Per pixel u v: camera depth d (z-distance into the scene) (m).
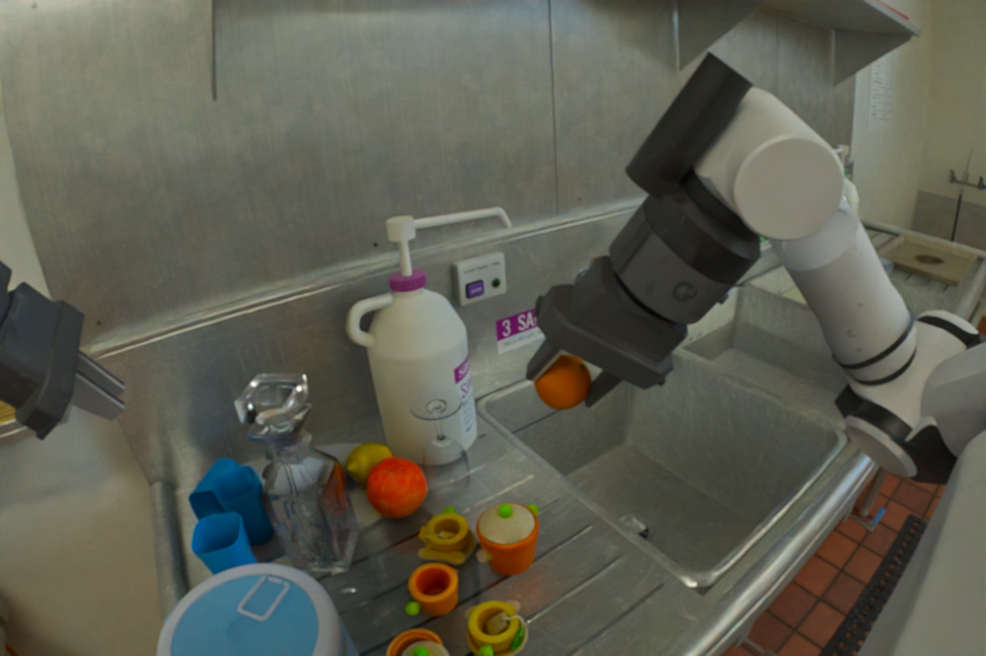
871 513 1.584
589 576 0.576
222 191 0.675
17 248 0.516
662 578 0.564
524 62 0.896
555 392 0.437
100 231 0.584
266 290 0.761
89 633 0.699
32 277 0.540
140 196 0.605
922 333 0.354
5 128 0.459
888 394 0.348
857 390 0.375
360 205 0.810
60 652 0.662
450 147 0.870
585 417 1.132
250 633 0.312
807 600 1.319
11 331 0.257
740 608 0.479
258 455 0.801
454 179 0.895
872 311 0.321
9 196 0.490
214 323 0.697
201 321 0.684
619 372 0.402
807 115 1.577
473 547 0.615
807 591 1.350
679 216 0.310
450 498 0.715
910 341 0.336
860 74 1.792
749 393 0.915
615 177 1.122
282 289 0.766
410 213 0.867
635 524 0.983
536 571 0.590
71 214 0.552
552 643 0.497
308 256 0.786
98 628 0.710
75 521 0.654
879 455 0.362
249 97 0.653
